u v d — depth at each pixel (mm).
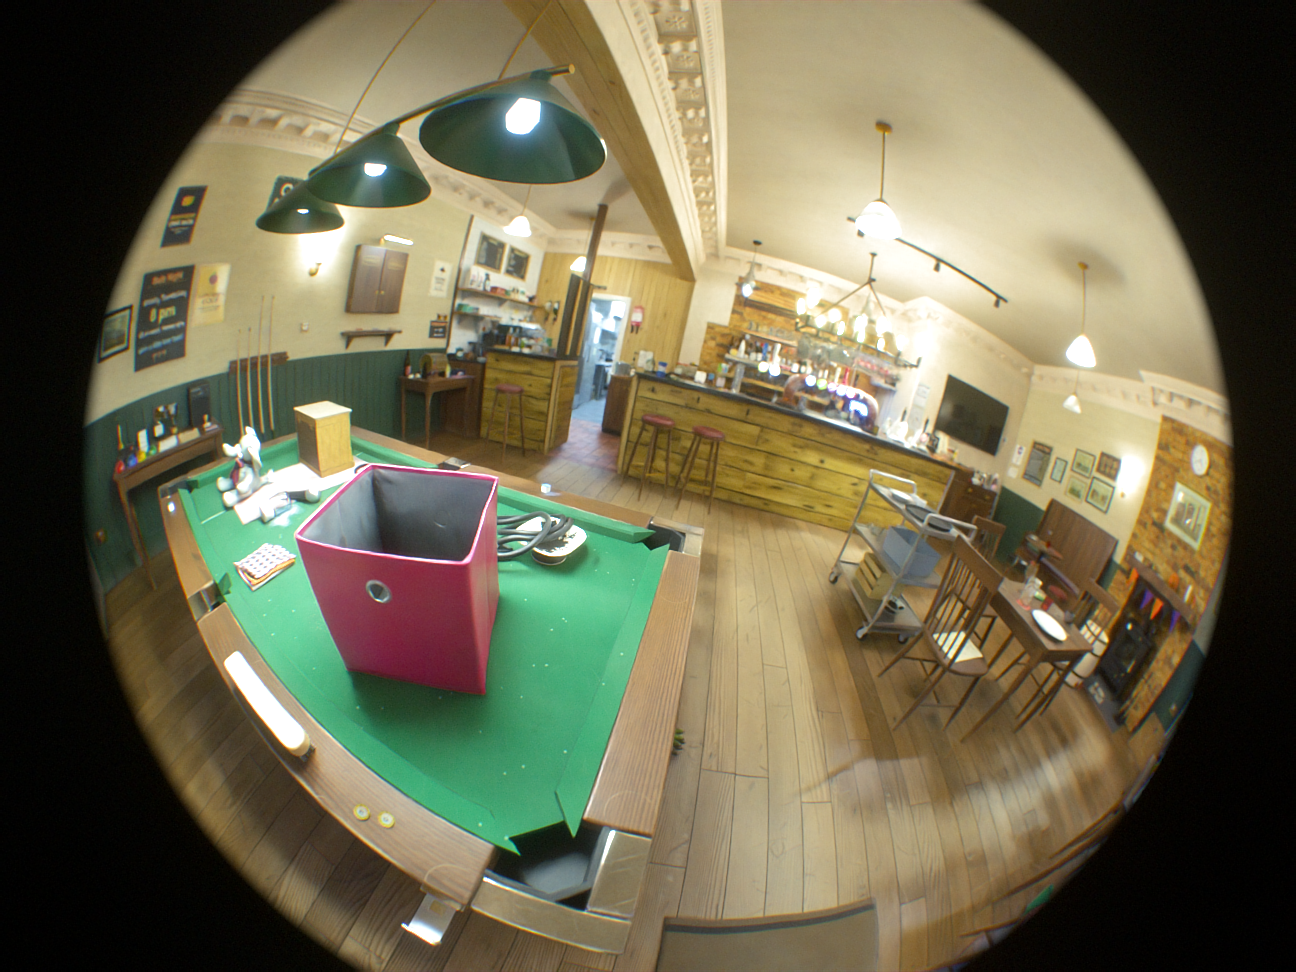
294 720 206
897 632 1756
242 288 932
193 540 313
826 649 1769
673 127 1402
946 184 1167
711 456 3339
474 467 1191
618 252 4693
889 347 4783
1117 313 752
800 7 347
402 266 2386
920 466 3162
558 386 3662
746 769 1035
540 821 293
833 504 3478
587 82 797
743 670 1563
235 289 871
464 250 3211
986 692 1337
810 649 1760
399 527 580
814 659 1683
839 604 2228
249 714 171
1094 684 949
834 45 524
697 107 1251
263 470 769
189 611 506
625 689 516
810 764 1053
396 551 596
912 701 1364
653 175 1698
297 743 180
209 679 386
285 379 1644
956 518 3931
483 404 3819
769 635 1841
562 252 4837
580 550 942
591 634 664
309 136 684
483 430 3925
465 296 3532
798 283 4303
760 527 3236
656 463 3681
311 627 414
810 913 406
